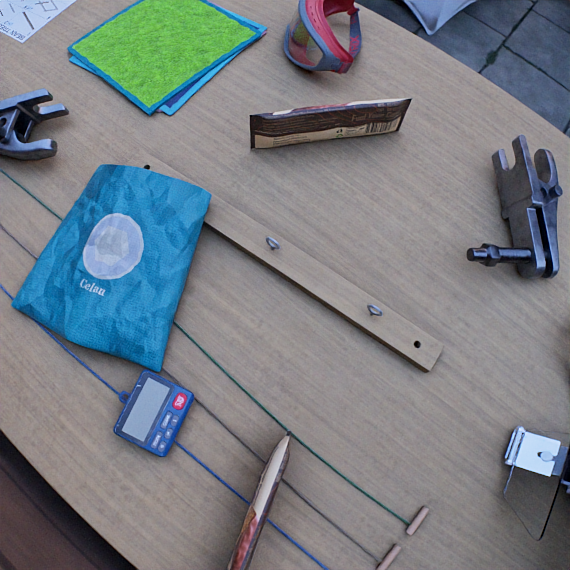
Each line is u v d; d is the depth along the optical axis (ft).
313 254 1.521
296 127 1.535
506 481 1.282
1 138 1.501
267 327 1.433
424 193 1.618
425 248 1.543
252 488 1.267
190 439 1.309
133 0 1.958
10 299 1.432
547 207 1.498
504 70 5.569
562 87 5.550
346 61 1.671
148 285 1.363
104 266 1.365
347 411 1.352
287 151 1.657
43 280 1.408
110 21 1.862
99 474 1.259
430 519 1.243
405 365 1.405
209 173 1.615
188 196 1.413
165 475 1.269
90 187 1.518
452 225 1.578
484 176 1.659
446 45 5.663
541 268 1.421
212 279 1.480
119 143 1.653
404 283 1.497
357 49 1.824
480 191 1.634
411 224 1.573
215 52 1.790
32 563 0.968
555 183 1.539
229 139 1.668
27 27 1.895
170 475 1.270
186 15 1.876
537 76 5.585
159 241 1.390
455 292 1.492
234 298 1.461
